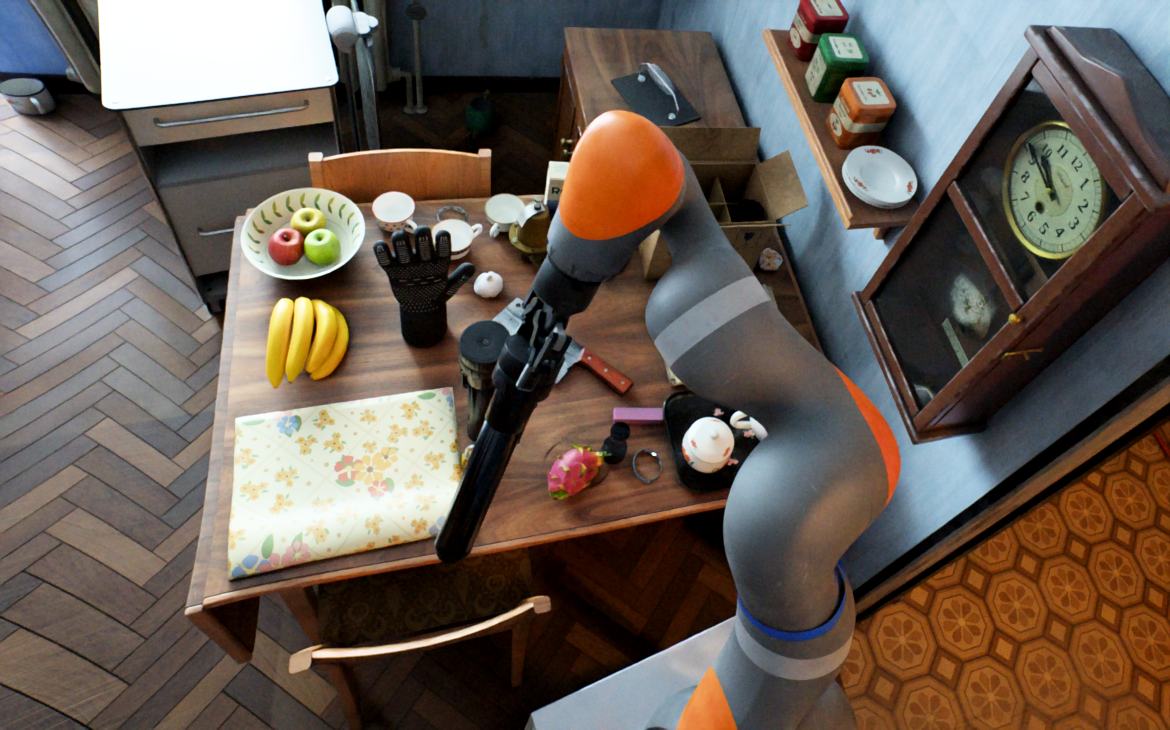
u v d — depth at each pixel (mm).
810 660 852
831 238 1840
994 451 1342
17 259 2255
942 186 1210
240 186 1949
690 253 902
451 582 1594
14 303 2180
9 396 2042
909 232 1298
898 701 2096
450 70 3008
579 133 2170
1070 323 1090
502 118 3054
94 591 1836
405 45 2866
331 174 1746
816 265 1918
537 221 1669
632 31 2352
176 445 2042
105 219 2383
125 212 2413
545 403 1594
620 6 2986
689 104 2205
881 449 839
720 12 2433
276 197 1640
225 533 1304
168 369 2156
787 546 749
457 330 1645
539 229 1686
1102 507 2636
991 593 2352
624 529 2207
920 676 2151
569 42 2250
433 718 1819
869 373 1713
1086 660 2291
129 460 1998
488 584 1609
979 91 1332
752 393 849
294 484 1375
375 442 1458
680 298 841
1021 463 1281
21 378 2070
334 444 1436
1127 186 892
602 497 1505
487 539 1407
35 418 2020
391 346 1587
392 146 2837
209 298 2206
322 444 1431
